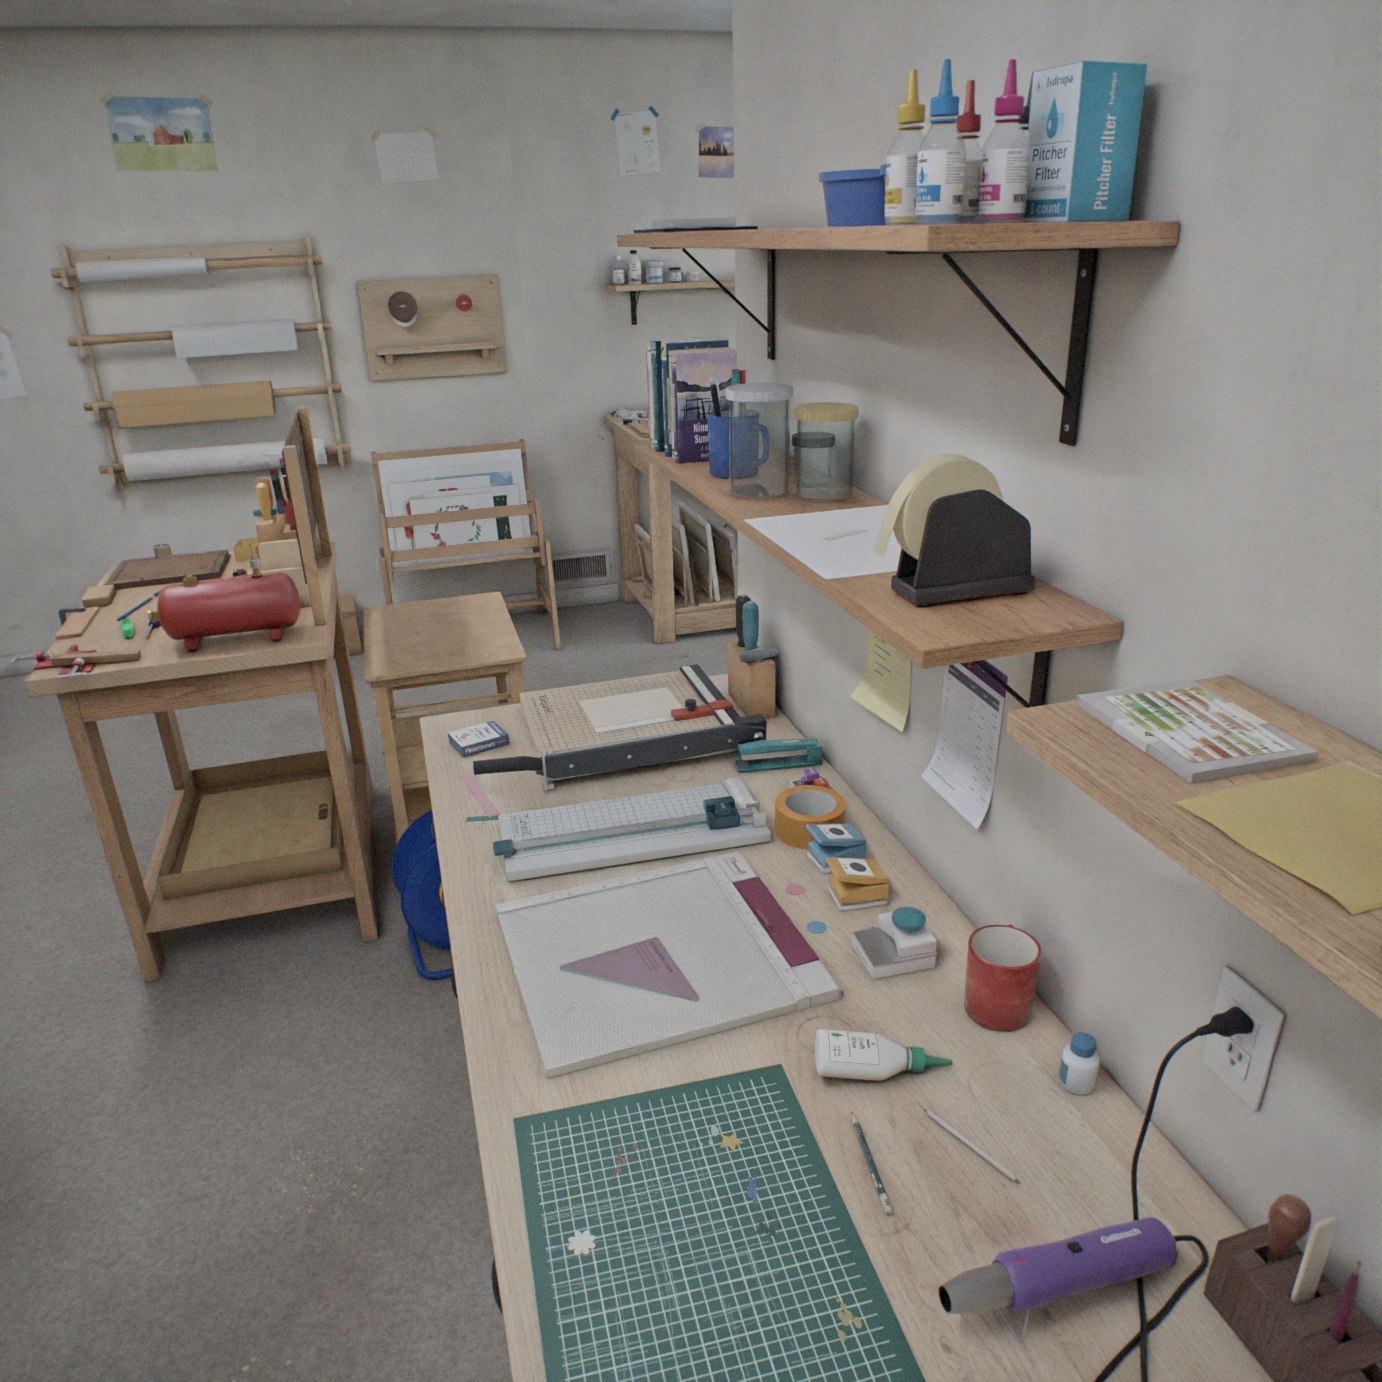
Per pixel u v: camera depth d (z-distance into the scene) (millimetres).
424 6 3608
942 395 1278
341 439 4460
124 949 2666
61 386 4077
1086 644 1005
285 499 2755
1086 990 1158
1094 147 856
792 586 1871
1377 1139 797
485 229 4302
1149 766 738
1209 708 803
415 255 4264
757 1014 1220
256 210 4038
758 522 1380
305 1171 2010
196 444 4302
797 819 1548
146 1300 1760
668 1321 882
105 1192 1969
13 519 4209
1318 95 720
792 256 1660
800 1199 993
